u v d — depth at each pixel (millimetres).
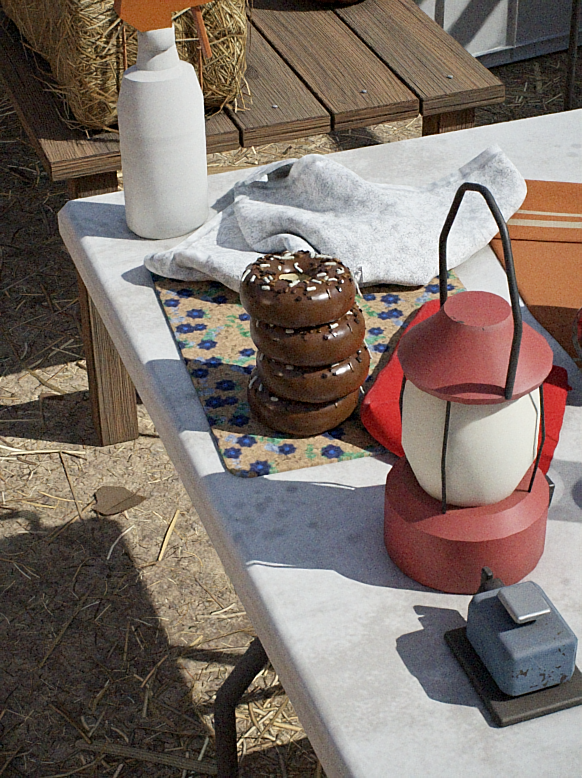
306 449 1282
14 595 2248
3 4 2548
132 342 1423
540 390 1091
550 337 1411
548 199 1590
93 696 2091
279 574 1169
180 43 2215
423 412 1094
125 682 2111
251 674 1781
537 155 1684
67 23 2170
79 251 1559
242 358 1386
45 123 2301
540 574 1165
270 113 2316
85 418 2579
